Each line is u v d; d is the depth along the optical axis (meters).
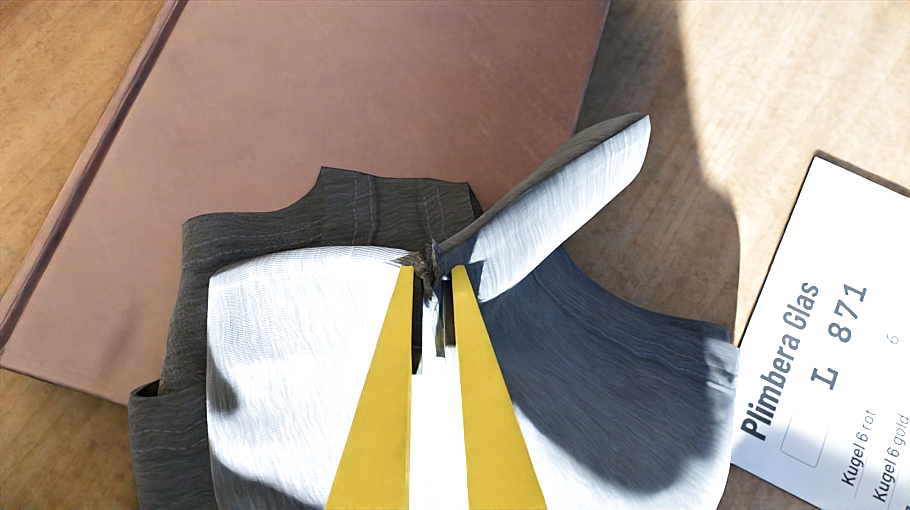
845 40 0.375
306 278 0.215
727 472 0.287
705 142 0.351
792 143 0.353
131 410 0.247
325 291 0.213
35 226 0.324
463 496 0.114
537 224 0.189
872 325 0.321
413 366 0.140
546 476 0.194
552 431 0.196
